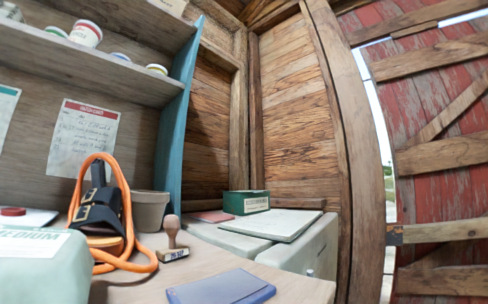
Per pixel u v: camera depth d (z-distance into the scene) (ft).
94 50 0.884
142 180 1.684
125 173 1.545
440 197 1.391
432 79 1.619
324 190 2.475
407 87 1.914
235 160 3.130
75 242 0.253
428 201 1.495
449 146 1.359
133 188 1.582
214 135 3.108
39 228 0.231
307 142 2.836
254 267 0.649
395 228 1.515
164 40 1.865
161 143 1.731
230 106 3.550
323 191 2.482
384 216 1.575
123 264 0.393
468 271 0.800
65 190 1.015
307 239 1.047
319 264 1.162
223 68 3.580
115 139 1.514
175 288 0.387
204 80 3.126
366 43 2.459
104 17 1.270
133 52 1.753
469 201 1.072
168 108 1.791
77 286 0.167
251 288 0.423
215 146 3.081
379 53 2.265
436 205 1.400
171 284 0.458
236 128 3.279
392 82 2.094
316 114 2.806
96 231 0.579
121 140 1.567
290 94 3.261
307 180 2.711
